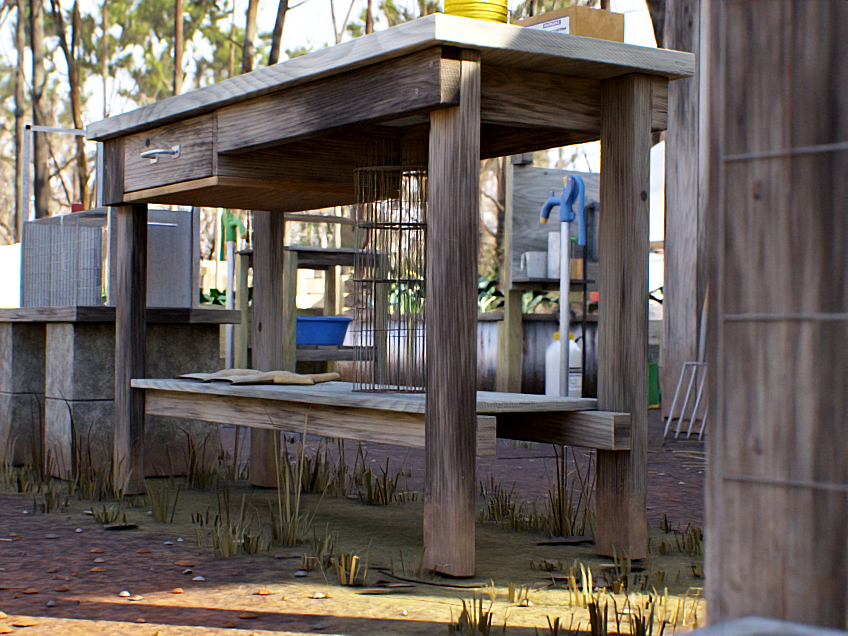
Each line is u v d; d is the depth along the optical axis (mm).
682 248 5874
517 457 4532
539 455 4620
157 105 3040
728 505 943
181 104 2938
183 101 2930
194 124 2958
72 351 3617
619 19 2477
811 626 895
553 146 2697
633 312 2425
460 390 2236
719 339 946
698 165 5812
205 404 3071
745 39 939
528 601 2006
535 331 8018
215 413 3030
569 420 2496
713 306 955
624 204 2444
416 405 2329
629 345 2428
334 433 2617
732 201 945
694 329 5809
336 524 2877
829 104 907
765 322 924
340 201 3183
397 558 2441
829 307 906
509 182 7823
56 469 3693
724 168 950
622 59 2374
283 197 3107
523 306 8811
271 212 3515
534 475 3944
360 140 3045
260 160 2919
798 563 902
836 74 912
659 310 14202
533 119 2425
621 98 2455
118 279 3385
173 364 3760
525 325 7980
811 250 899
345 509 3129
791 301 910
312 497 3341
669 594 2122
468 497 2243
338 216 7073
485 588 2157
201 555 2438
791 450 908
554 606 2013
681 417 5505
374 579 2226
